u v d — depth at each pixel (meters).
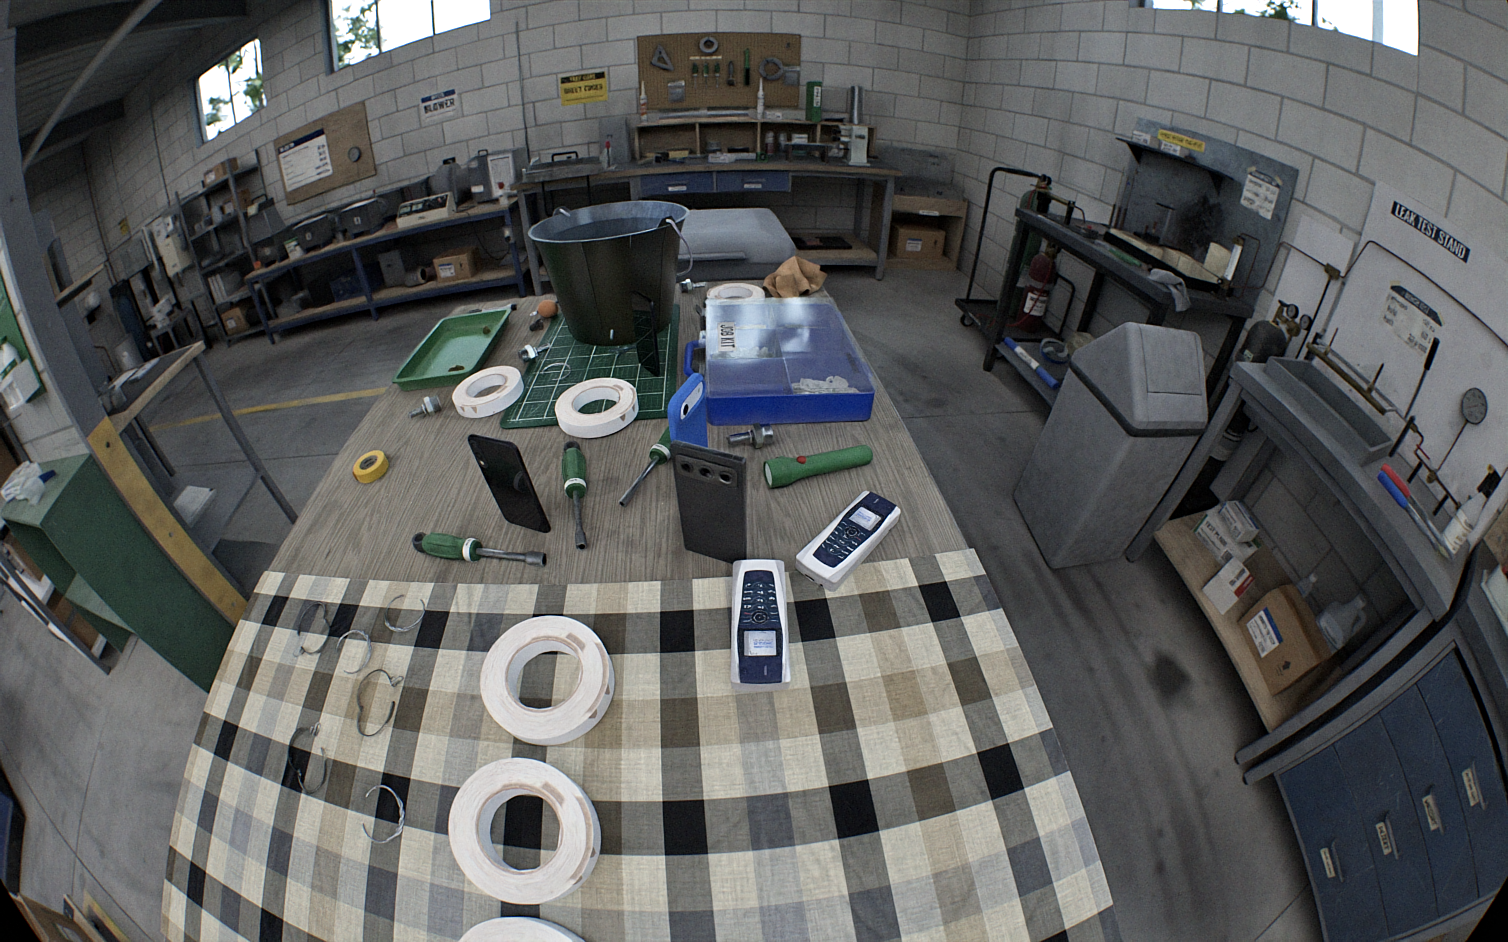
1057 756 0.351
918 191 3.321
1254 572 1.131
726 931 0.253
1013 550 1.528
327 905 0.189
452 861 0.268
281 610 0.433
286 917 0.156
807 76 3.029
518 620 0.477
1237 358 1.233
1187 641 1.156
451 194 2.765
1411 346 0.534
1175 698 1.013
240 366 2.734
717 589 0.522
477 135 2.967
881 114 3.249
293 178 2.692
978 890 0.264
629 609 0.498
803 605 0.507
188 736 0.691
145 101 1.393
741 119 3.073
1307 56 0.579
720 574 0.541
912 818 0.325
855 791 0.350
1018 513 1.662
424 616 0.466
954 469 1.854
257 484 1.674
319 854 0.227
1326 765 0.459
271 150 2.461
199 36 1.363
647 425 0.753
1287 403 0.785
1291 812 0.506
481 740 0.366
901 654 0.457
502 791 0.313
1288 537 1.124
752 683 0.415
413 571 0.516
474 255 3.178
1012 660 0.440
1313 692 0.722
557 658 0.446
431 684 0.403
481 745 0.363
